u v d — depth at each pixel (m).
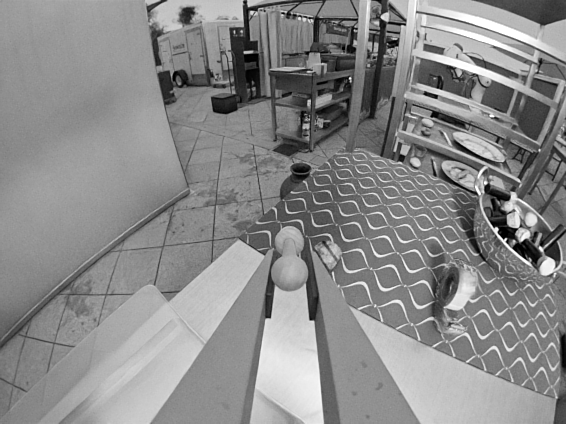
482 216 0.325
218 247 1.506
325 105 2.320
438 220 0.436
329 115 2.755
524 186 0.465
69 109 0.858
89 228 1.250
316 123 2.560
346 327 0.051
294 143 2.699
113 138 1.189
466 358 0.218
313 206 0.481
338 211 0.467
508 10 0.367
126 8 0.817
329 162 0.622
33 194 0.831
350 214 0.460
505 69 1.522
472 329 0.249
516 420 0.119
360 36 0.438
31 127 0.697
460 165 0.840
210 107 4.253
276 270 0.068
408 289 0.321
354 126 0.609
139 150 1.394
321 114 2.773
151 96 1.291
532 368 0.164
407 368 0.231
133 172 1.420
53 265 1.050
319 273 0.078
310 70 2.092
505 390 0.161
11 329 0.741
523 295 0.266
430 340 0.252
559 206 1.706
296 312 0.310
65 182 1.001
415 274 0.341
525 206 0.341
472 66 0.425
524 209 0.345
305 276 0.068
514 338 0.214
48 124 0.782
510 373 0.175
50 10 0.468
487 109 0.666
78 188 1.092
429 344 0.248
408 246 0.388
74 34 0.664
